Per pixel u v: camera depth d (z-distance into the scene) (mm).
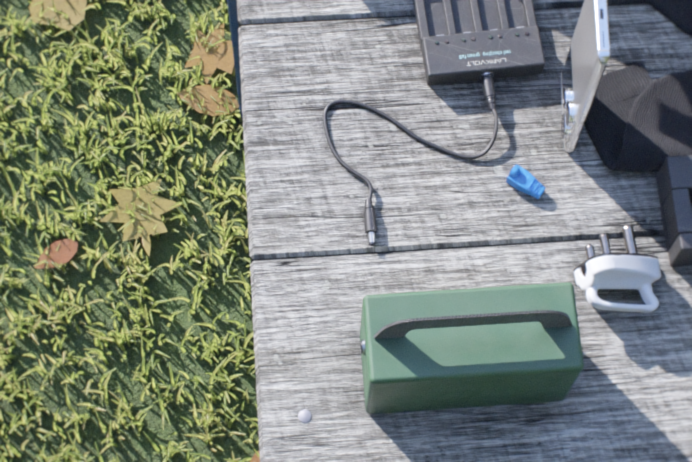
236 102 2001
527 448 1086
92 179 1980
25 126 2007
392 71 1198
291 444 1085
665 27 1217
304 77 1195
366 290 1129
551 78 1198
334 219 1150
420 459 1082
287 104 1186
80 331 1902
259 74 1195
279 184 1160
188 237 1952
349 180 1162
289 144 1173
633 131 1167
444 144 1175
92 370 1884
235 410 1868
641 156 1156
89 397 1871
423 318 988
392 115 1184
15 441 1848
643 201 1160
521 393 1065
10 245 1944
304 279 1132
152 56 2049
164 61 2046
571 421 1094
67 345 1895
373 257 1139
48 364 1886
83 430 1855
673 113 1179
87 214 1941
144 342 1898
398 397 1050
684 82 1189
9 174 1981
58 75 2033
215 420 1838
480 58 1182
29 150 1970
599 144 1174
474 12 1204
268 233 1145
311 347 1112
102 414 1863
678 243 1110
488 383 1031
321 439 1086
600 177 1167
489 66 1180
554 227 1151
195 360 1891
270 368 1106
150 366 1887
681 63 1205
